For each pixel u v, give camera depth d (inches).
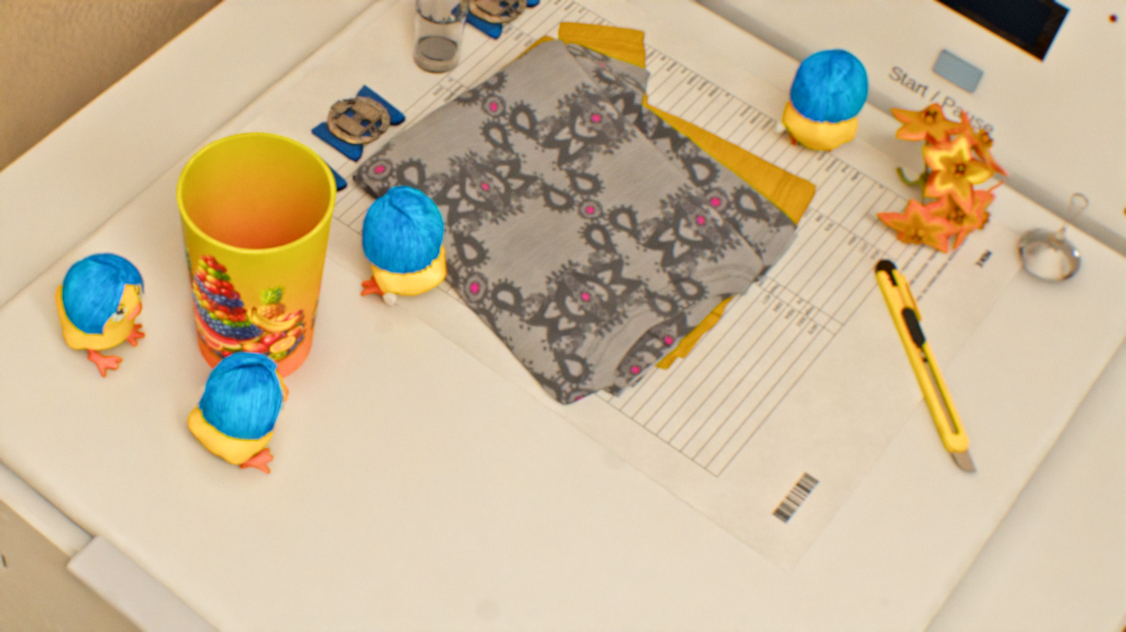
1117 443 40.70
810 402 40.09
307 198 38.25
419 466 38.70
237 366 36.72
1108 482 40.04
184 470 38.39
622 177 42.57
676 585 37.21
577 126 43.33
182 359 40.10
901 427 39.79
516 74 44.04
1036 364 40.99
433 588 36.95
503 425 39.41
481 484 38.49
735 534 37.98
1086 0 41.70
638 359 39.92
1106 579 38.52
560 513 38.14
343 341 40.58
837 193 43.84
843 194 43.83
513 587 37.04
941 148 40.94
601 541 37.77
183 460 38.54
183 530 37.52
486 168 42.48
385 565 37.23
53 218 43.37
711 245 41.75
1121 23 41.39
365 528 37.73
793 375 40.51
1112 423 41.03
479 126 43.23
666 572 37.38
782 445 39.37
